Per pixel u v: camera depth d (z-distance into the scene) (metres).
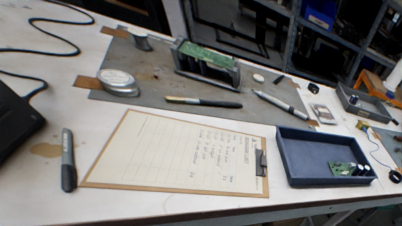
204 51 0.450
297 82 0.710
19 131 0.235
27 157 0.236
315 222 1.342
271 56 1.543
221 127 0.409
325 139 0.530
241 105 0.463
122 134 0.301
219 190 0.319
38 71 0.305
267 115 0.504
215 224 0.377
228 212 0.319
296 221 0.982
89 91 0.324
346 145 0.587
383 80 1.174
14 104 0.229
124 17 1.042
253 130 0.448
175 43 0.410
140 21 1.074
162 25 1.160
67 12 0.407
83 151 0.267
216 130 0.393
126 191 0.262
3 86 0.218
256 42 1.565
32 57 0.314
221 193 0.318
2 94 0.218
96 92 0.326
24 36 0.330
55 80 0.309
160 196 0.277
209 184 0.317
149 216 0.256
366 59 4.652
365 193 0.497
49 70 0.314
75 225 0.222
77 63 0.345
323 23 1.359
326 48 3.617
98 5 0.978
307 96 0.679
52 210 0.219
